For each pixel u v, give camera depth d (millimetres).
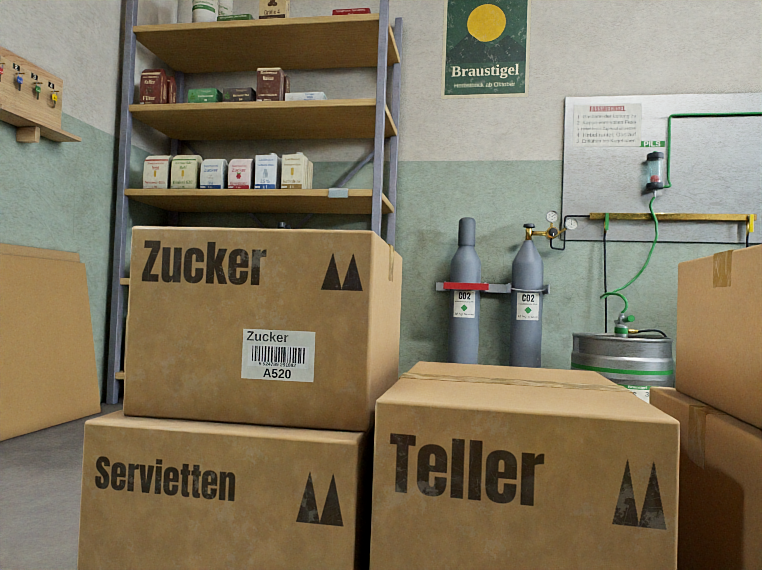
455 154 2636
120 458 528
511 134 2595
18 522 1144
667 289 2456
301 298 539
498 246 2586
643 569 447
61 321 2062
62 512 1203
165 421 545
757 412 518
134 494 525
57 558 997
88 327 2201
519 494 467
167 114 2437
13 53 1875
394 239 2629
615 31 2532
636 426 452
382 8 2231
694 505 613
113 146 2429
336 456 497
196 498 515
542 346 2537
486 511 472
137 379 558
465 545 474
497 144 2604
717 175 2427
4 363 1787
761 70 2423
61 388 2013
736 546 512
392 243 2612
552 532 461
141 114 2451
